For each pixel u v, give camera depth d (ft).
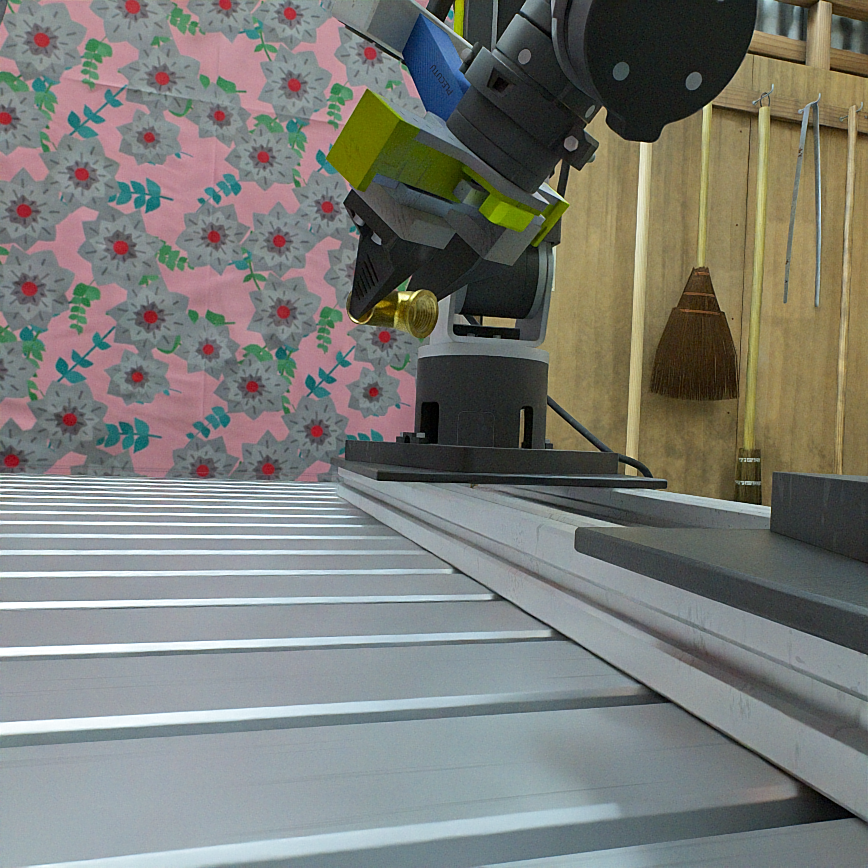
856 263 6.694
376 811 0.342
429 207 1.076
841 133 6.642
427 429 1.605
